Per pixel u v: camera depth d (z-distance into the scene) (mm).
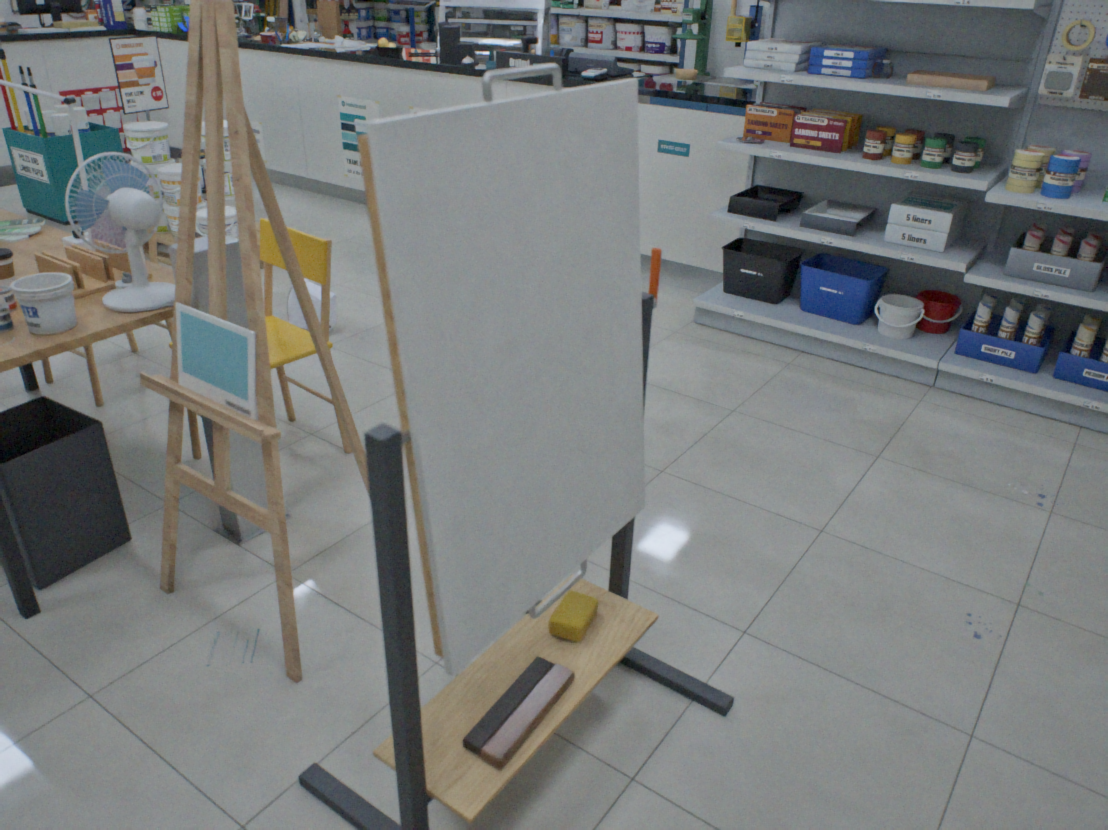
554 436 1589
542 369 1513
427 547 1380
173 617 2350
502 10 8869
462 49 5354
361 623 2351
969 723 2095
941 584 2569
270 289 3062
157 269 2636
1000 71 3575
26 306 2130
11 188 6403
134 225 2226
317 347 2269
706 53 6503
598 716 2085
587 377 1641
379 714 2071
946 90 3351
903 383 3809
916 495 3000
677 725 2067
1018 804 1894
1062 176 3296
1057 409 3512
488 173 1292
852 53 3587
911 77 3482
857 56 3583
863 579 2580
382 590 1386
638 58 8151
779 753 2001
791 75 3669
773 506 2915
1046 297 3412
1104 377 3448
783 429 3400
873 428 3429
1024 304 3858
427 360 1266
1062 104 3483
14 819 1792
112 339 3994
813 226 3941
